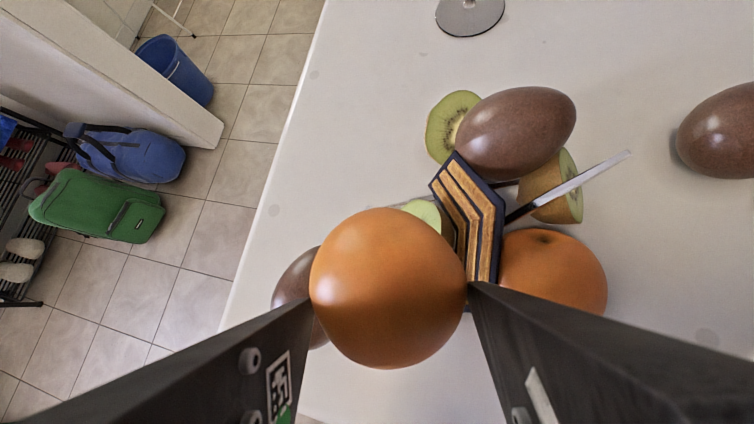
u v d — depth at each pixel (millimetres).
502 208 154
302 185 279
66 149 1643
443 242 116
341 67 309
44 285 1467
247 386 73
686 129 186
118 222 1217
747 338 177
